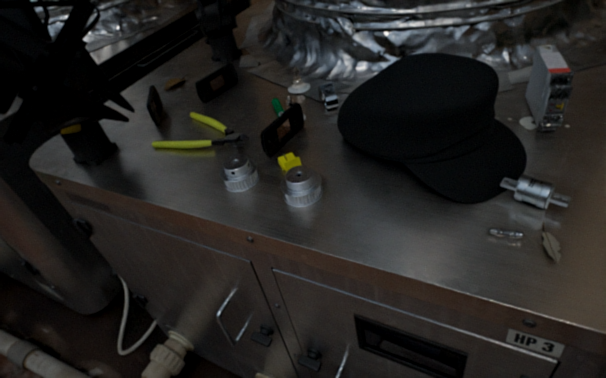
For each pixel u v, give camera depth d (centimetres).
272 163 56.3
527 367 39.0
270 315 61.2
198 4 79.1
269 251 47.5
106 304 120.7
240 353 83.2
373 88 47.7
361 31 69.6
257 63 85.3
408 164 46.3
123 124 74.2
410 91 43.2
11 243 98.2
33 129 92.9
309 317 55.0
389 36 67.4
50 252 102.5
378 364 54.8
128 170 61.5
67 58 38.5
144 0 127.1
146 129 71.0
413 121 42.7
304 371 71.9
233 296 63.2
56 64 37.2
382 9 65.4
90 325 119.4
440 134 43.0
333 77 72.8
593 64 61.1
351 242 42.6
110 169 62.6
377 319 46.5
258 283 55.4
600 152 46.5
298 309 55.0
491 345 39.3
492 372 42.6
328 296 48.4
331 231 44.3
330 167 53.3
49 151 71.0
